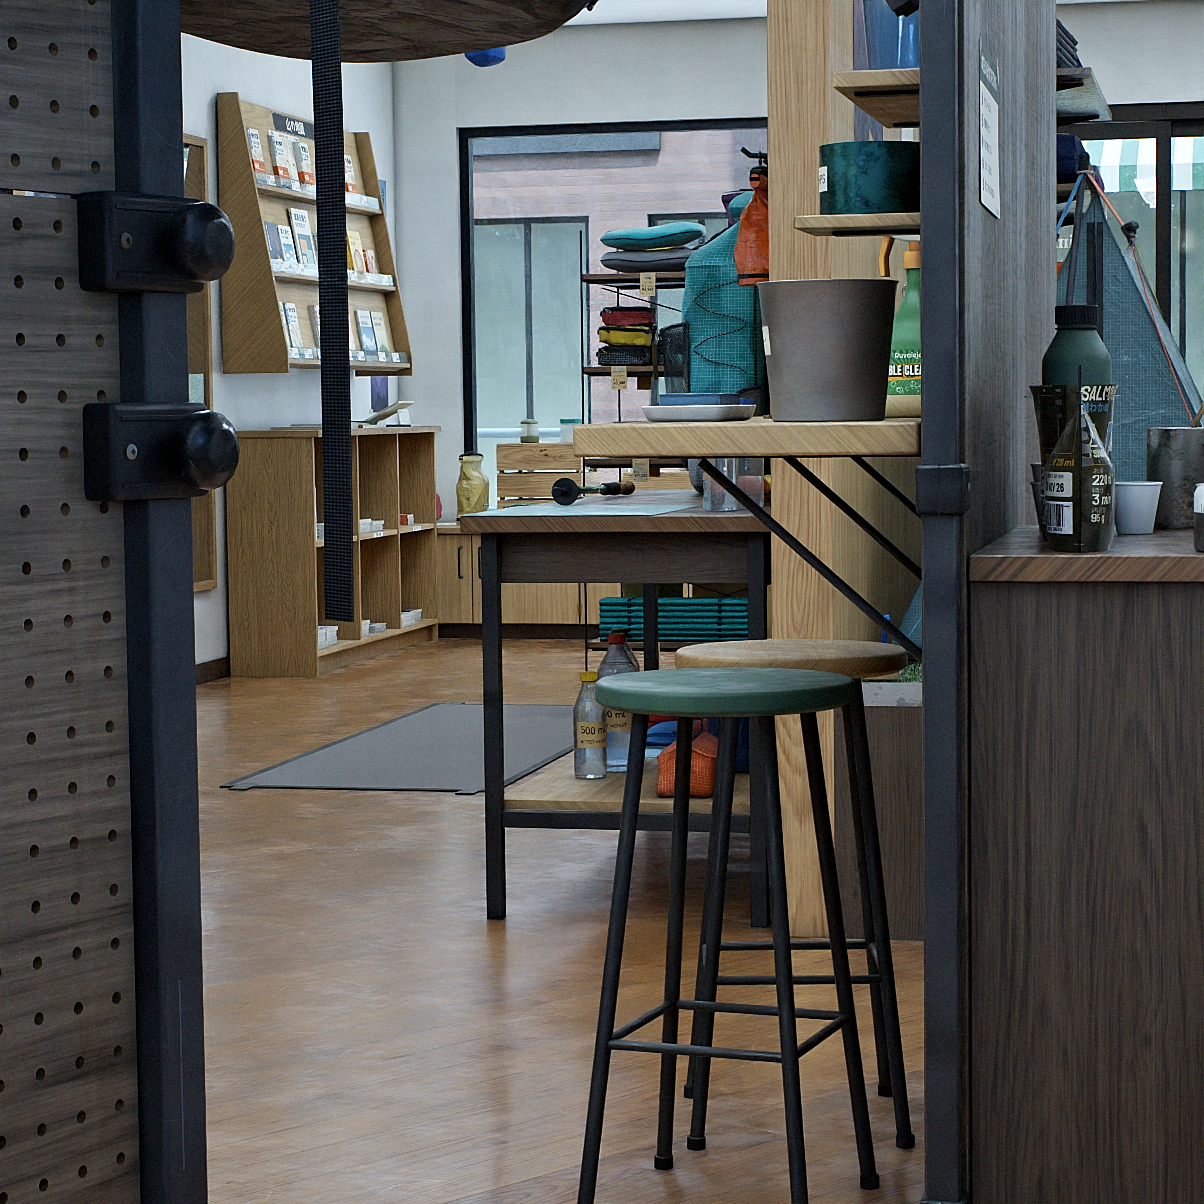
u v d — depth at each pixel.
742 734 5.413
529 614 11.166
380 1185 3.366
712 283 5.986
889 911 4.854
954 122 2.429
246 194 9.648
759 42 11.348
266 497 9.709
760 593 4.945
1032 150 3.279
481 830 6.166
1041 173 3.432
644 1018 3.292
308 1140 3.576
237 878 5.577
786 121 4.794
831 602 4.837
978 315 2.597
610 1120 3.657
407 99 11.690
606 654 10.455
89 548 1.254
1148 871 2.484
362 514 10.684
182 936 1.296
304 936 4.956
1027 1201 2.529
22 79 1.211
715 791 3.701
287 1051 4.072
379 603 10.695
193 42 9.460
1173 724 2.469
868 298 2.529
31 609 1.225
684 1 10.870
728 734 3.520
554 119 11.558
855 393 2.538
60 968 1.246
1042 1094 2.519
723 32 11.378
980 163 2.599
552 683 9.394
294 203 10.217
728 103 11.394
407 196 11.721
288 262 9.956
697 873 5.567
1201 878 2.474
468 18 1.319
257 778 7.047
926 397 2.451
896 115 2.947
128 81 1.260
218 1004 4.400
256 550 9.731
